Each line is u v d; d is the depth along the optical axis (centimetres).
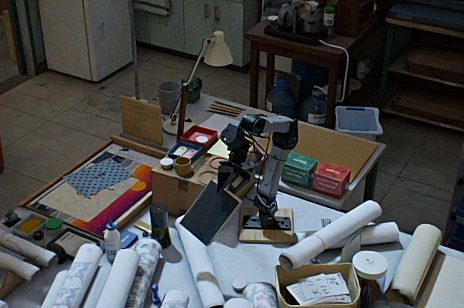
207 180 270.0
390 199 421.7
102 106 520.4
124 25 556.2
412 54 478.5
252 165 233.1
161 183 276.6
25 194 424.6
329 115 456.9
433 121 478.9
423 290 247.0
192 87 355.8
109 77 562.2
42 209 284.4
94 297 229.1
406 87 510.5
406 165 453.7
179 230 267.3
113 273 232.5
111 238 253.2
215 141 294.7
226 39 553.9
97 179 302.5
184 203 276.1
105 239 254.3
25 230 272.5
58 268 256.1
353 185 298.7
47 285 248.5
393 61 491.0
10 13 539.1
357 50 561.8
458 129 471.5
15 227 273.9
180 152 286.3
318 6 478.5
